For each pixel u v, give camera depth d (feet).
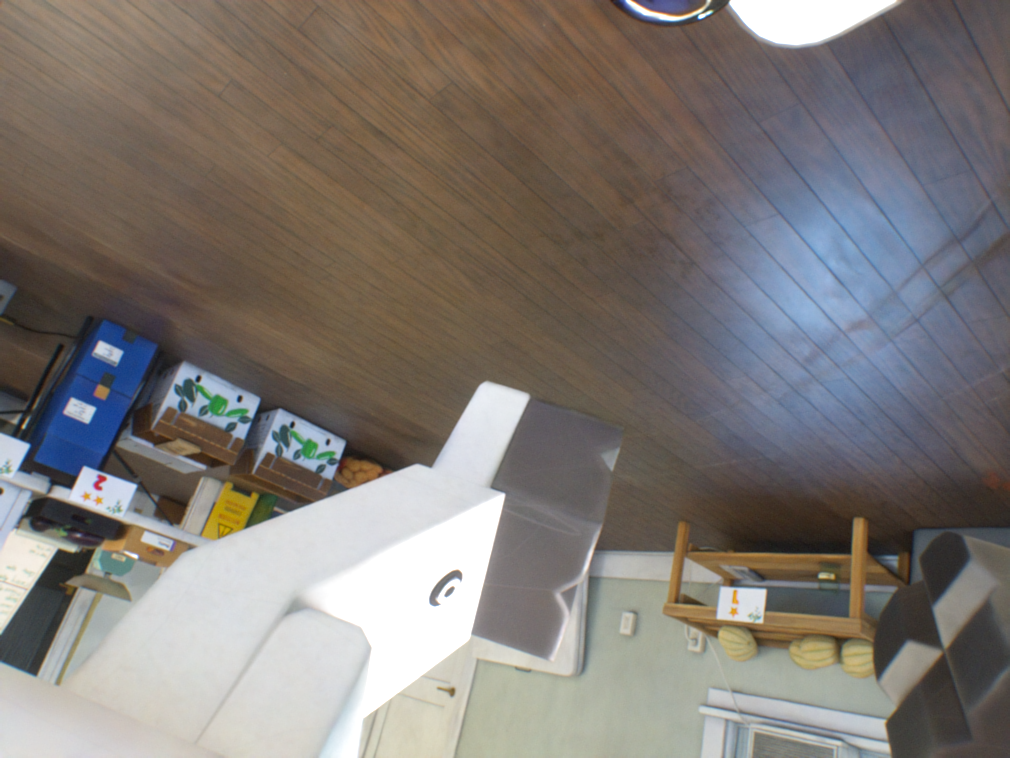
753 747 10.502
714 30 3.843
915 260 5.004
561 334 7.182
